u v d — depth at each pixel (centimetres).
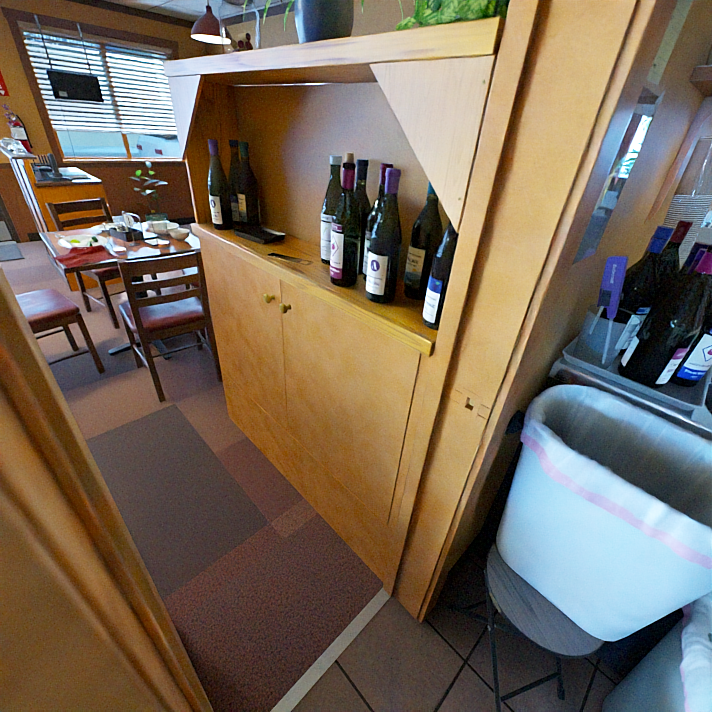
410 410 90.3
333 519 146.6
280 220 140.2
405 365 86.0
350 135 102.0
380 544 125.1
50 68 384.2
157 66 447.4
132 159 472.6
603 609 78.7
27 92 379.8
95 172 446.0
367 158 100.4
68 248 200.4
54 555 19.2
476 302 66.3
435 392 79.9
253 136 134.5
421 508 100.0
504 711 105.9
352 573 135.8
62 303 205.8
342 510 137.7
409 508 102.3
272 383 144.3
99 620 23.3
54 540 18.9
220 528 147.1
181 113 120.5
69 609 19.3
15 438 20.5
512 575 96.4
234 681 107.5
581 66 44.8
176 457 175.9
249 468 173.3
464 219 61.4
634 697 91.8
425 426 86.0
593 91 44.8
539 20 46.3
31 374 27.7
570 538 77.9
